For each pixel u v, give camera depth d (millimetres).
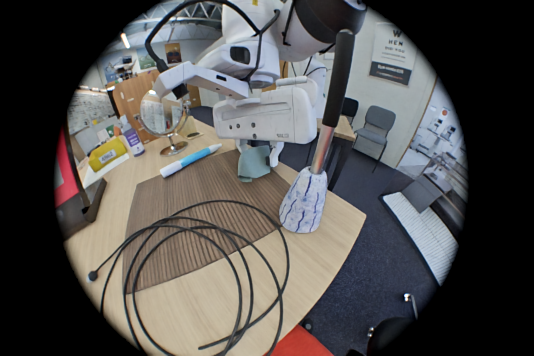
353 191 1195
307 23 85
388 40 713
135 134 293
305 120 141
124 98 269
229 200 181
